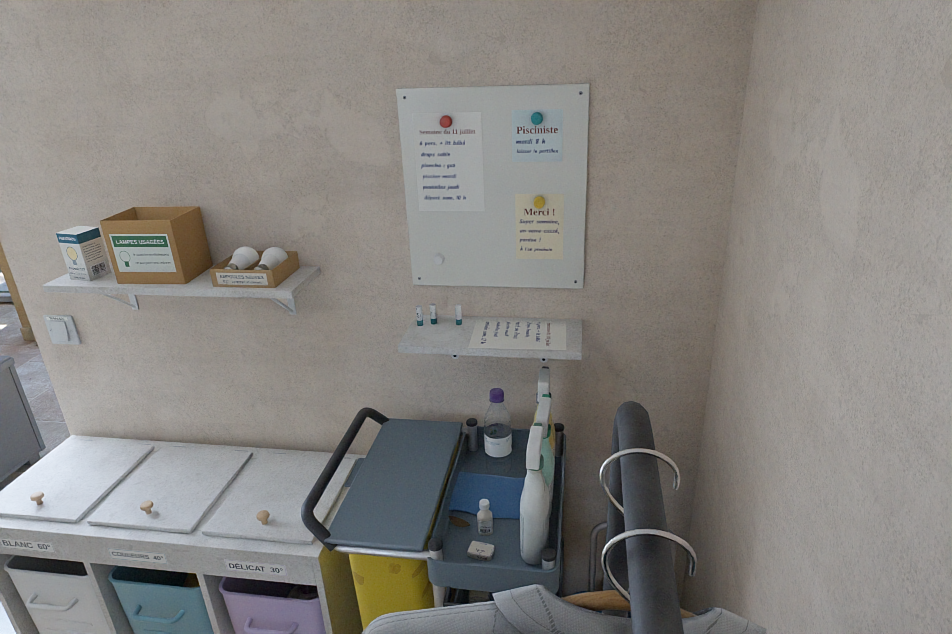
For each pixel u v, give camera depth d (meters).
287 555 1.407
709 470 1.461
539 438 1.186
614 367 1.520
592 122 1.298
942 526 0.530
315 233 1.497
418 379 1.621
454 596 1.598
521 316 1.503
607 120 1.292
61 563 1.804
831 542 0.757
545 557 1.162
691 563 0.354
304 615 1.511
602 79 1.262
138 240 1.414
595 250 1.408
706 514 1.480
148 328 1.686
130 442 1.825
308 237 1.504
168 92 1.411
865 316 0.685
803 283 0.880
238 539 1.453
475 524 1.363
